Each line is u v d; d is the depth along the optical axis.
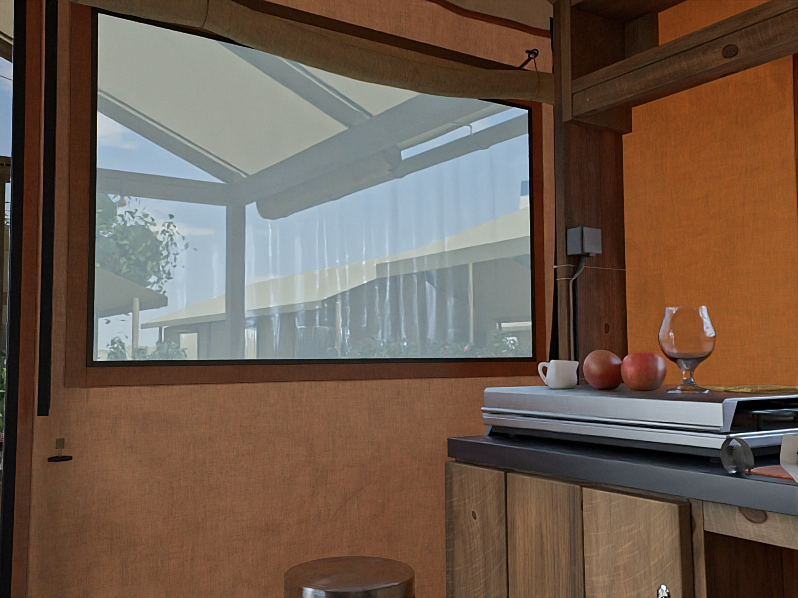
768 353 1.842
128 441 1.630
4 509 1.484
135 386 1.647
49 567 1.536
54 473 1.550
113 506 1.619
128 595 1.618
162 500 1.657
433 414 2.051
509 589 1.512
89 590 1.580
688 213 2.044
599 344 2.022
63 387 1.571
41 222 1.568
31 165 1.565
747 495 1.122
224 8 1.719
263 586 1.765
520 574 1.488
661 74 1.757
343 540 1.896
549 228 2.330
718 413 1.249
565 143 1.999
